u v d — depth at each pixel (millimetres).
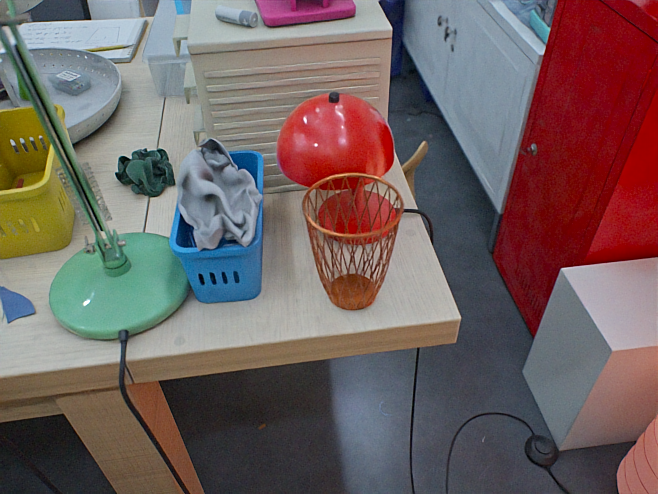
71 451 1266
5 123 721
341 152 548
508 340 1455
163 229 682
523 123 1370
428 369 1396
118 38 1076
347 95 582
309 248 651
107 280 582
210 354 554
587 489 1174
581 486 1179
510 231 1507
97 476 1222
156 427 687
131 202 723
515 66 1370
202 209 569
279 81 623
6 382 540
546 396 1264
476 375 1380
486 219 1806
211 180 590
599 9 1016
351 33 597
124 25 1122
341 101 567
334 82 635
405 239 658
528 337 1460
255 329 566
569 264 1216
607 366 1016
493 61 1493
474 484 1186
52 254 655
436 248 1714
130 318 557
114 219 699
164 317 572
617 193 1033
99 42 1064
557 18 1157
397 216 496
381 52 618
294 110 586
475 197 1890
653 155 982
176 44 665
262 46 594
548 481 1188
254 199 575
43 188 598
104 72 954
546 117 1246
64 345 558
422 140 2154
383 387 1362
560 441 1222
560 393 1195
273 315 578
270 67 611
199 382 1387
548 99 1229
